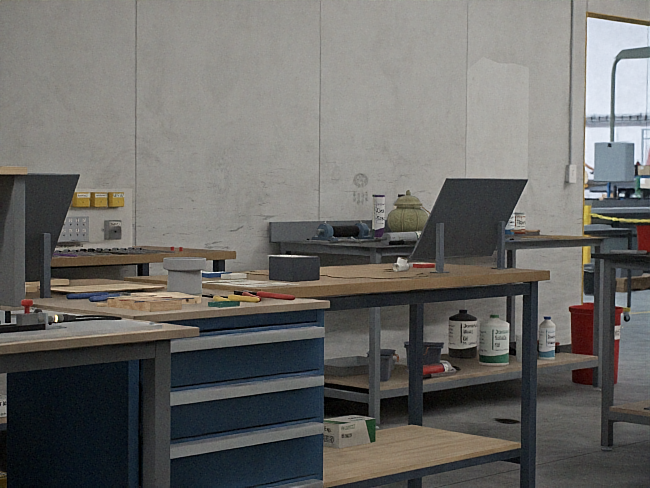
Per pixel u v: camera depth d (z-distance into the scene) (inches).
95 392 125.85
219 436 129.03
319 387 137.81
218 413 128.84
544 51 353.76
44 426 131.57
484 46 337.17
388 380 282.02
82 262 226.06
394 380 282.09
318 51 298.64
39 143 251.14
